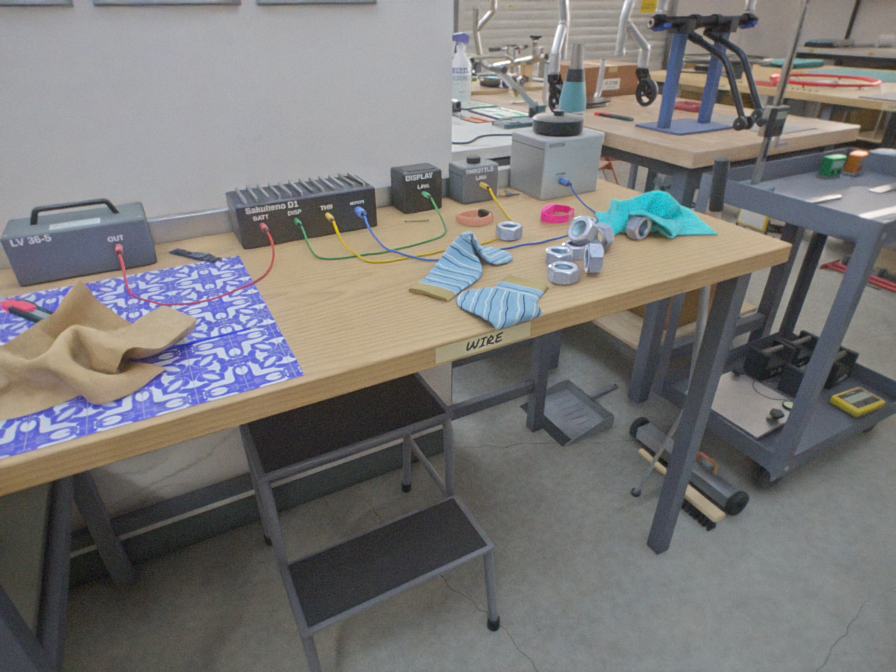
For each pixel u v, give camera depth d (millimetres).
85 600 1342
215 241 1033
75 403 608
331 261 948
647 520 1541
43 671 714
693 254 964
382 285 864
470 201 1216
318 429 1157
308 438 1132
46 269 870
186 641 1253
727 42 1606
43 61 901
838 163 1601
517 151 1264
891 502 1590
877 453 1764
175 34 967
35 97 917
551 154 1188
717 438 1831
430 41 1179
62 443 553
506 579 1385
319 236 1049
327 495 1628
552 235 1049
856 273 1196
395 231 1073
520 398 2026
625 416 1933
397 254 973
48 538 1011
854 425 1594
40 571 939
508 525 1530
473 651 1230
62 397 611
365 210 1067
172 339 659
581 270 909
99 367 624
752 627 1273
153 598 1346
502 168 1308
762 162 1441
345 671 1195
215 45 1002
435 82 1225
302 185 1060
